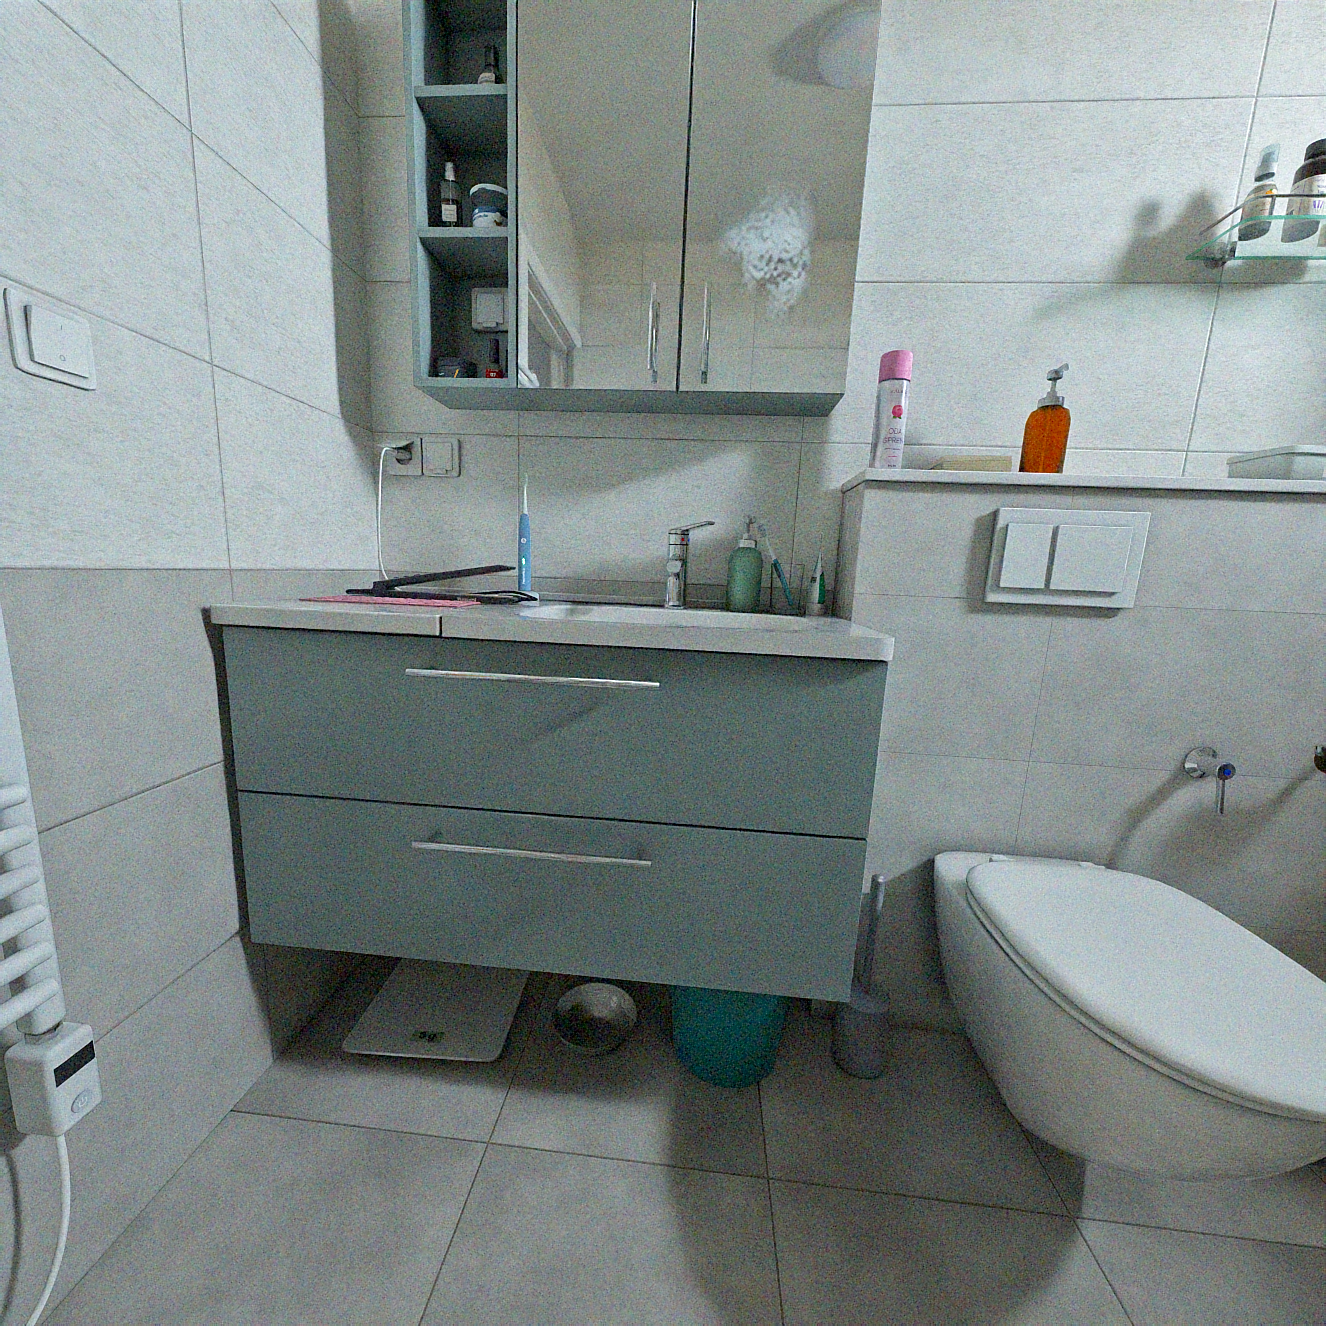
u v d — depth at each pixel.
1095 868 0.962
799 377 1.001
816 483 1.176
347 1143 0.905
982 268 1.084
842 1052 1.076
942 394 1.127
